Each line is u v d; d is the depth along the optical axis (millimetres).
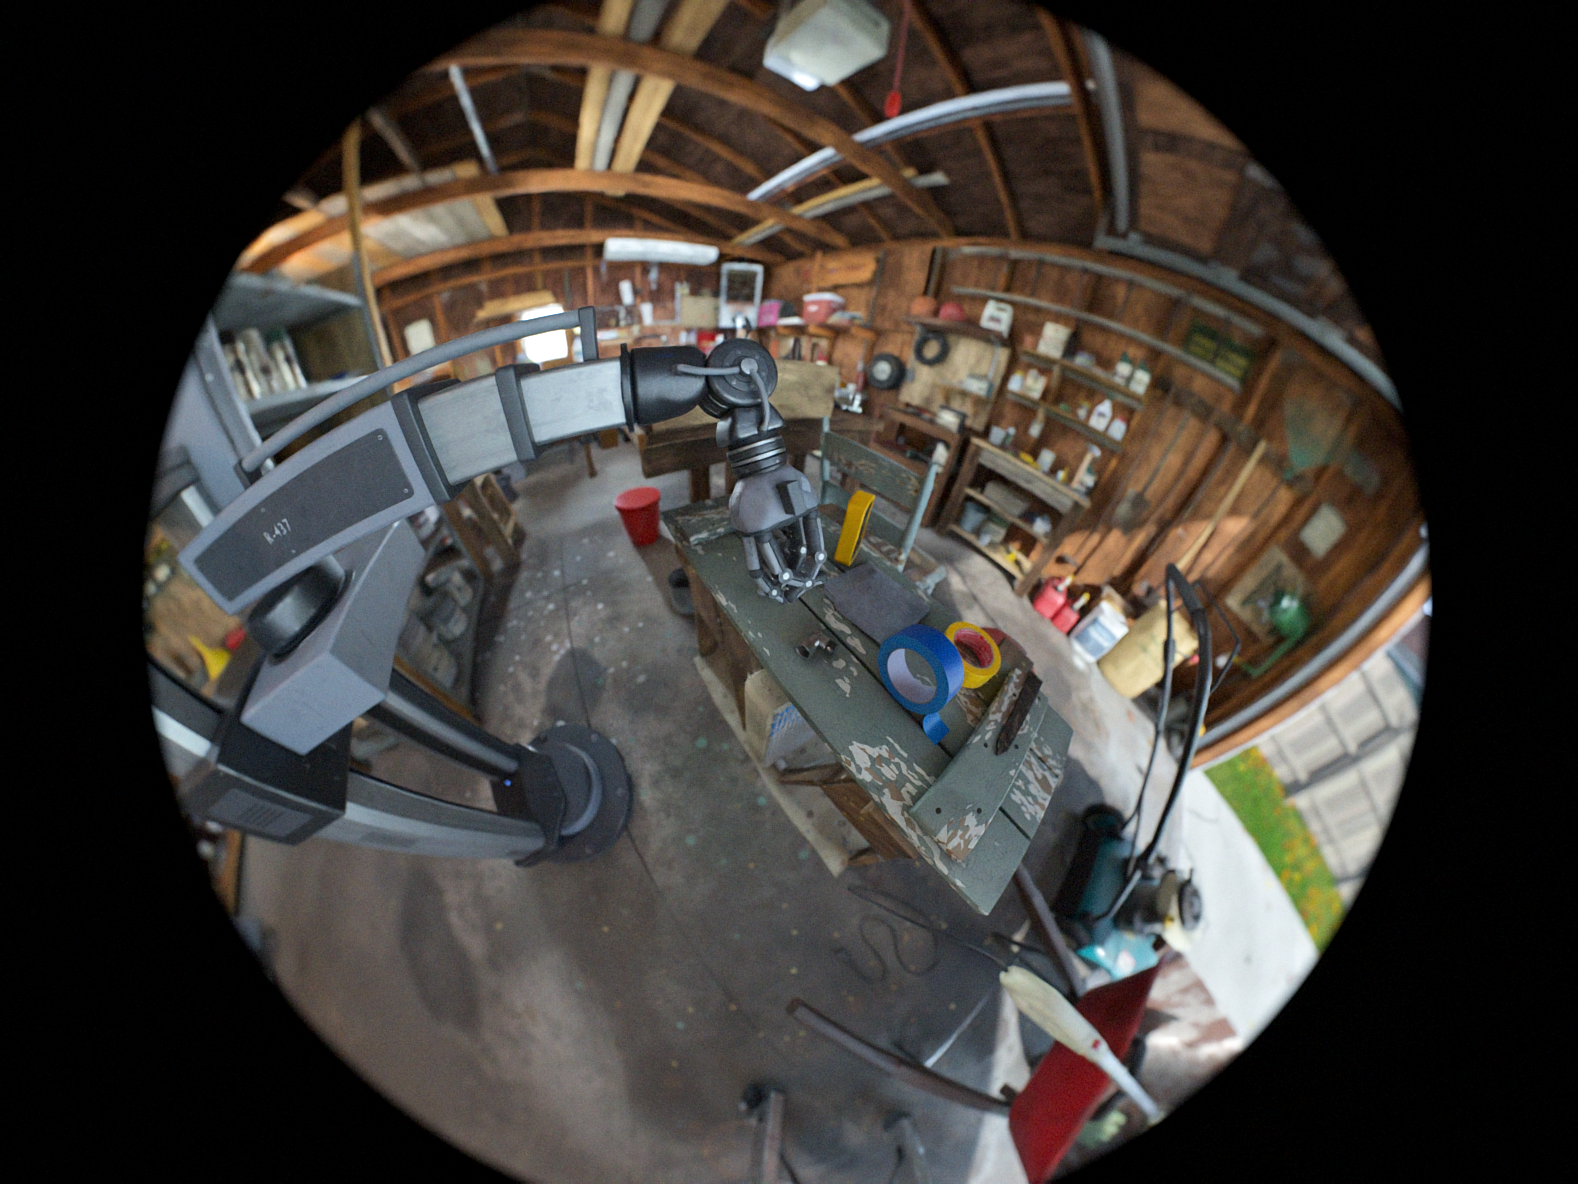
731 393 209
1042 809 243
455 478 132
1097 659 1338
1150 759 405
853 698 364
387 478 88
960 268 1218
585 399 163
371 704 115
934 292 1460
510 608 1150
